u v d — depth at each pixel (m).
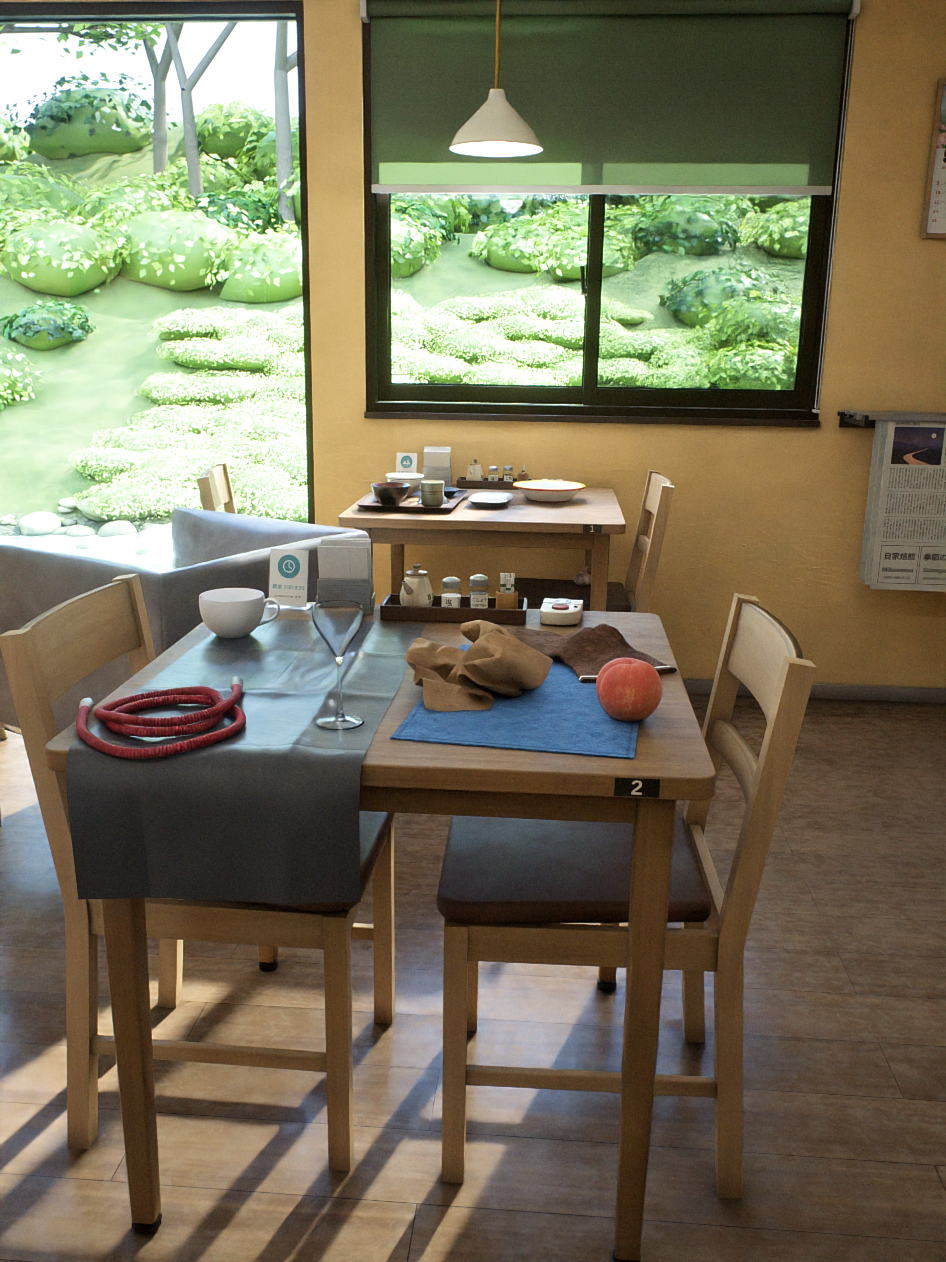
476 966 1.922
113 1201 1.559
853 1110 1.767
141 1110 1.446
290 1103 1.765
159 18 3.510
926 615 3.738
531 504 3.264
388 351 3.716
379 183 3.524
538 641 1.705
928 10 3.275
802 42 3.329
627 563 3.774
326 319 3.645
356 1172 1.620
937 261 3.450
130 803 1.267
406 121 3.470
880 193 3.413
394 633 1.800
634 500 3.717
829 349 3.543
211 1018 1.982
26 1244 1.483
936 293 3.474
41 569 2.397
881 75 3.329
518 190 3.491
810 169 3.413
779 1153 1.671
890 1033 1.967
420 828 2.767
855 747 3.371
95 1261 1.458
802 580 3.741
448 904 1.499
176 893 1.289
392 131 3.481
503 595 1.880
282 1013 2.000
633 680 1.355
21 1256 1.464
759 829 1.432
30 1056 1.870
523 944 1.502
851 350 3.538
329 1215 1.540
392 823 1.888
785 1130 1.720
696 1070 1.859
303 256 3.619
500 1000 2.049
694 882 1.559
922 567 3.488
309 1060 1.587
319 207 3.556
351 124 3.484
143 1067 1.431
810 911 2.388
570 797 1.283
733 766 1.670
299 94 3.492
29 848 2.629
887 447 3.402
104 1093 1.782
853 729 3.530
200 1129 1.704
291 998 2.046
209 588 2.313
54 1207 1.547
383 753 1.279
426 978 2.116
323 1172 1.619
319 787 1.244
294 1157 1.648
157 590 2.214
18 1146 1.662
